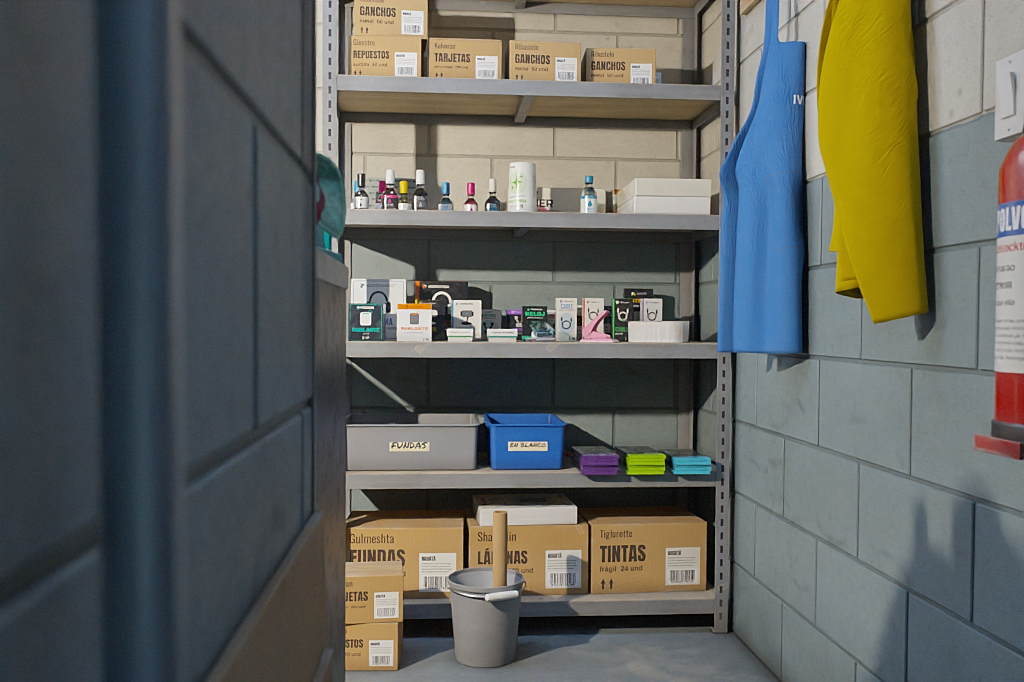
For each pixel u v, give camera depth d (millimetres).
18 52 247
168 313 248
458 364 2952
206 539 452
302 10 770
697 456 2596
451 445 2577
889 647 1720
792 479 2195
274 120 638
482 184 2944
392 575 2319
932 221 1578
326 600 1068
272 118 630
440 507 2959
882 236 1574
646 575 2660
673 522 2673
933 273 1575
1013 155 1089
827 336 2002
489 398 2963
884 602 1741
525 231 2788
